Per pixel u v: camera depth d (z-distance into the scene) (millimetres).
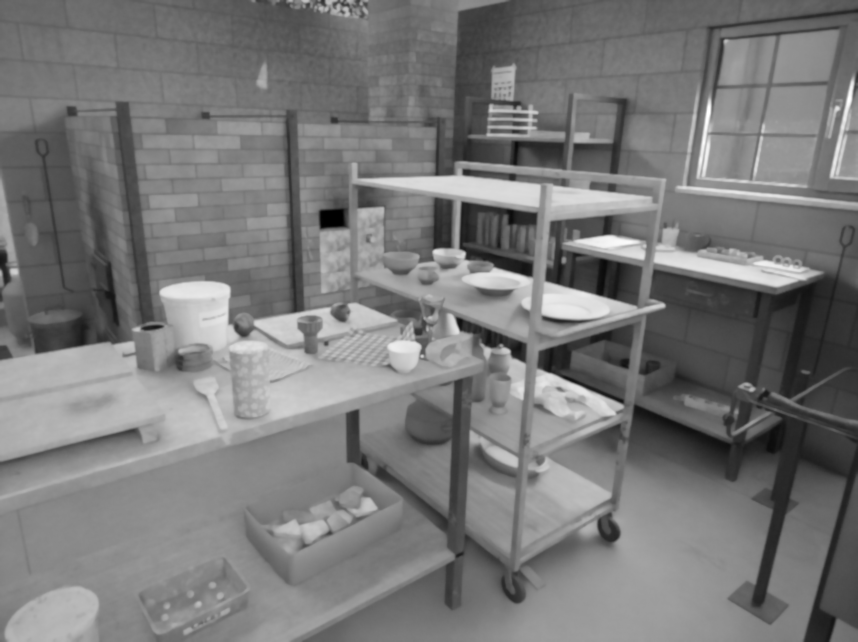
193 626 1514
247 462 2720
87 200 3390
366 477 2075
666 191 3217
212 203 2950
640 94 3243
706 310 3150
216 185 2940
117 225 2848
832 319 2690
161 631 1459
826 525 2391
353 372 1565
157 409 1244
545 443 1866
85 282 3923
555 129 3731
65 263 3824
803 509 2491
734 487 2634
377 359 1655
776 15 2666
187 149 2815
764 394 1856
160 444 1186
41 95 3528
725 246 3015
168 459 1172
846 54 2498
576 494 2232
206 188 2914
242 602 1598
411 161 3621
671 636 1836
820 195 2677
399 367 1548
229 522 1962
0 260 4758
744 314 2511
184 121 2776
